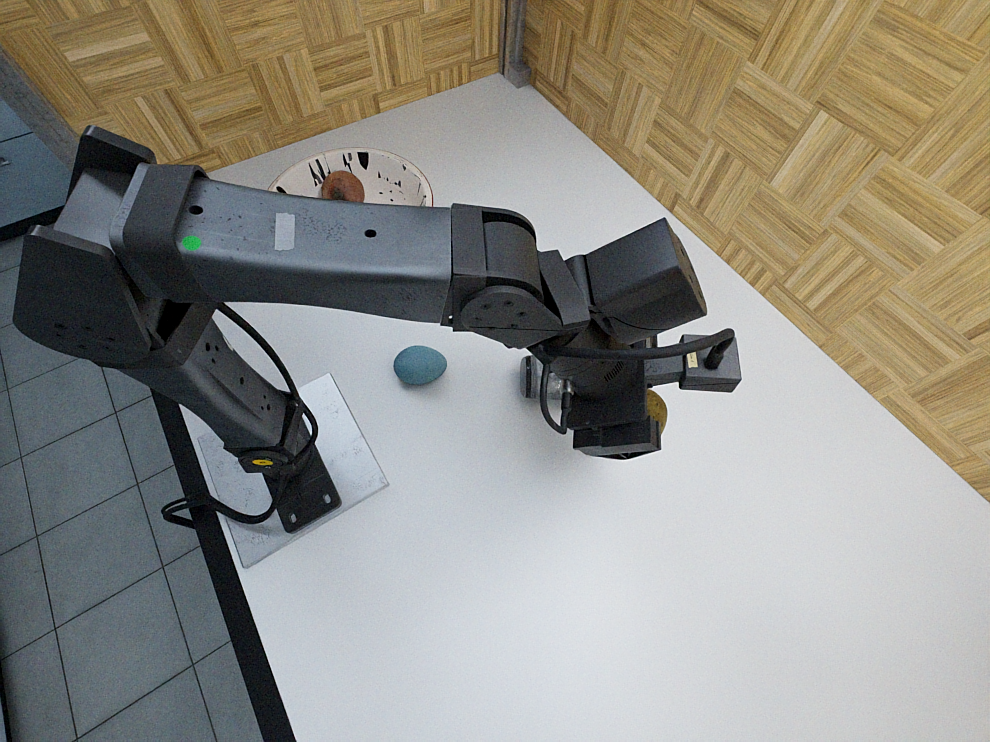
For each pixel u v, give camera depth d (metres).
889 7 0.489
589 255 0.313
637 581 0.579
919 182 0.536
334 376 0.703
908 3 0.475
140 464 1.522
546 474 0.640
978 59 0.452
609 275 0.297
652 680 0.530
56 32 0.650
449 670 0.531
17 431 1.565
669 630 0.554
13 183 1.768
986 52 0.445
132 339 0.280
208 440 0.640
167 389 0.354
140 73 0.734
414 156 0.941
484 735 0.504
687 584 0.578
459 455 0.650
